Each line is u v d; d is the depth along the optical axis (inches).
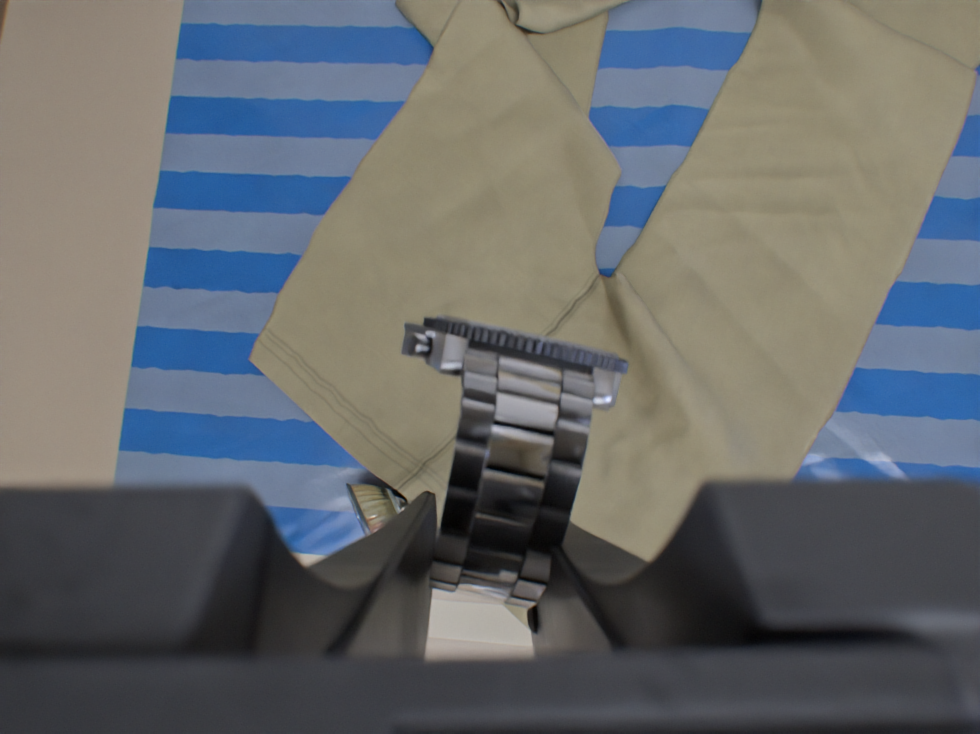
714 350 15.55
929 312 15.36
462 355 4.71
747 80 16.43
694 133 16.35
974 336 15.20
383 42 17.48
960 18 16.20
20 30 18.51
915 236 15.54
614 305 15.25
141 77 17.98
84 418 16.73
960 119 15.49
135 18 18.26
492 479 3.98
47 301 17.27
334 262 16.63
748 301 15.65
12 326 17.25
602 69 16.88
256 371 16.49
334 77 17.46
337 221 16.74
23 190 17.79
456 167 16.74
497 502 3.98
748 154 16.16
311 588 2.16
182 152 17.52
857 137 15.99
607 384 4.76
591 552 3.81
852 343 15.33
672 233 15.86
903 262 15.48
